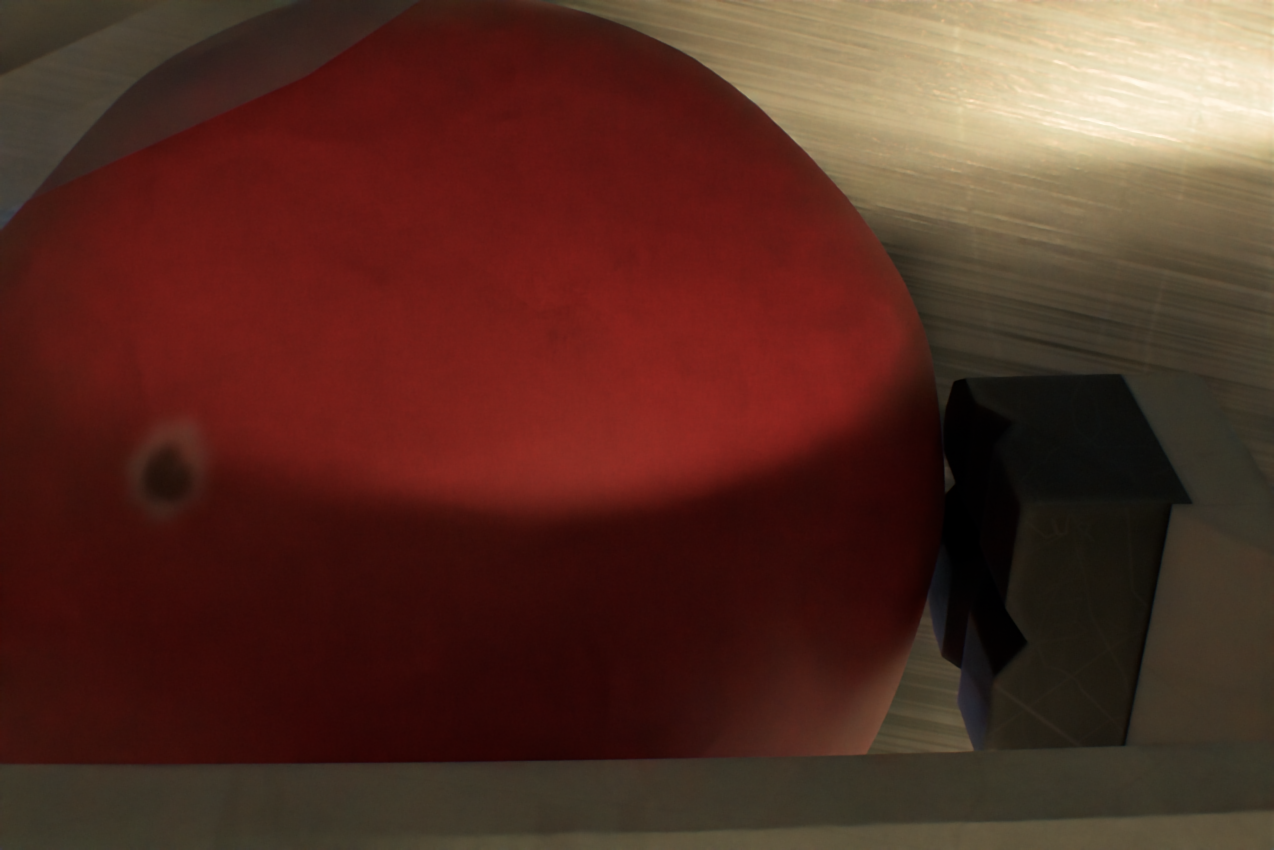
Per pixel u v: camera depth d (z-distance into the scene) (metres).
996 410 0.128
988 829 0.082
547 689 0.108
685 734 0.112
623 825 0.081
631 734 0.111
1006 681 0.125
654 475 0.109
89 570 0.112
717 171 0.120
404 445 0.107
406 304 0.109
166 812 0.081
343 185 0.112
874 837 0.081
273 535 0.108
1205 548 0.118
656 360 0.110
